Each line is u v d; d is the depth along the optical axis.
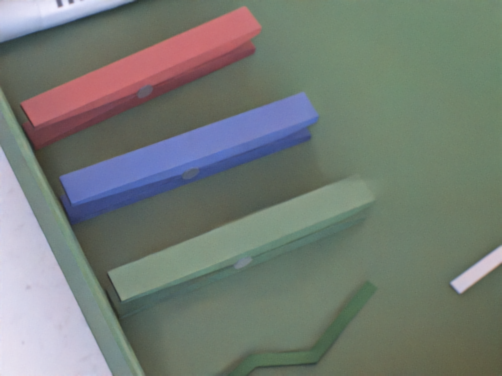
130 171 0.301
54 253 0.304
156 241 0.306
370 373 0.288
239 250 0.290
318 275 0.302
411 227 0.310
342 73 0.336
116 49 0.340
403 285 0.301
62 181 0.299
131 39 0.342
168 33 0.343
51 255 0.308
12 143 0.301
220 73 0.336
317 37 0.343
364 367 0.288
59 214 0.281
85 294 0.281
